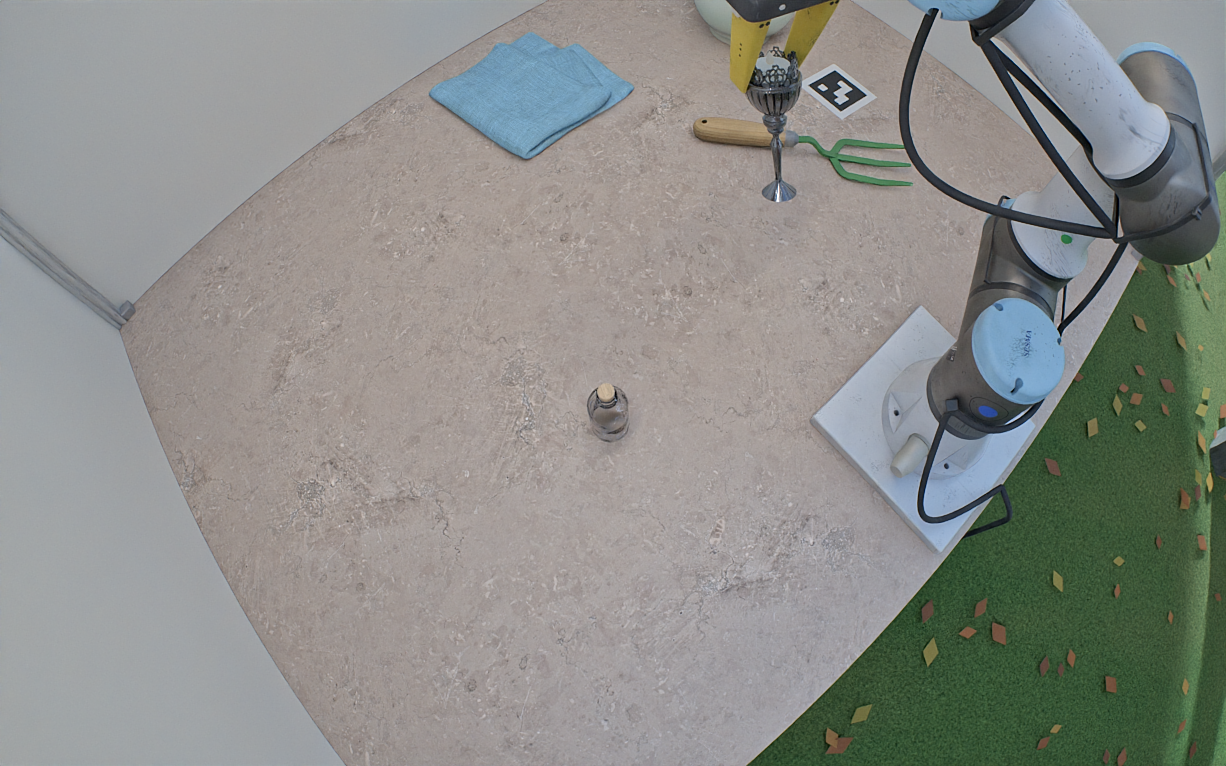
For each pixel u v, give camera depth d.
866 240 0.758
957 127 0.828
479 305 0.739
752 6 0.425
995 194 0.785
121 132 0.576
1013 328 0.470
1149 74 0.300
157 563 0.510
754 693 0.585
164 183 0.682
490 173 0.807
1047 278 0.487
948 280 0.737
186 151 0.677
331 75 0.770
